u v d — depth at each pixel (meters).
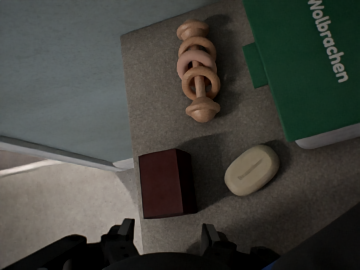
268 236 0.394
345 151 0.385
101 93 0.731
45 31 0.496
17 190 1.684
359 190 0.372
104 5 0.460
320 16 0.301
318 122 0.283
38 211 1.614
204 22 0.448
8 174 1.722
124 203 1.466
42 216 1.600
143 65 0.504
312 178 0.391
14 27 0.478
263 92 0.432
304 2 0.309
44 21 0.474
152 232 0.444
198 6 0.490
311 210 0.384
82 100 0.752
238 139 0.431
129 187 1.474
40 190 1.635
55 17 0.470
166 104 0.477
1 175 1.736
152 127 0.477
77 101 0.753
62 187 1.595
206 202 0.428
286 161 0.405
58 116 0.823
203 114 0.417
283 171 0.404
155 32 0.509
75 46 0.545
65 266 0.171
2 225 1.671
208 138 0.445
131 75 0.508
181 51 0.450
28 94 0.686
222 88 0.453
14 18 0.460
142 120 0.485
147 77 0.497
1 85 0.634
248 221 0.406
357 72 0.281
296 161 0.401
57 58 0.571
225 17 0.474
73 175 1.588
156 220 0.446
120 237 0.183
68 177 1.595
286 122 0.293
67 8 0.455
